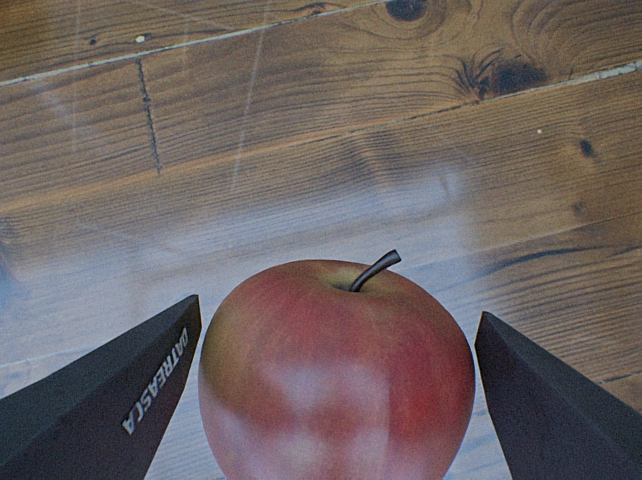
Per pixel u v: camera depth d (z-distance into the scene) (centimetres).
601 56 23.8
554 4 24.6
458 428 8.4
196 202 22.2
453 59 23.9
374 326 8.1
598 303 20.8
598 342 20.3
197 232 21.8
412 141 22.8
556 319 20.6
